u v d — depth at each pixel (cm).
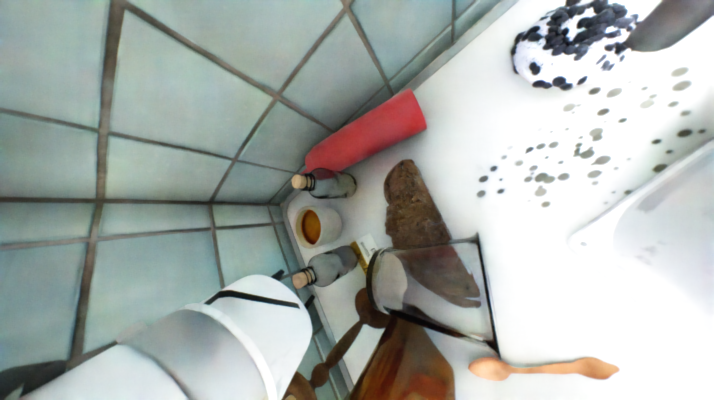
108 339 11.6
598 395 10.9
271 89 15.6
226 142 18.0
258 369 6.2
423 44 18.7
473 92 17.7
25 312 9.7
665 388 9.3
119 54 8.9
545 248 13.6
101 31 7.9
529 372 12.8
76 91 9.1
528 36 13.0
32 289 10.3
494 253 15.7
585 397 11.2
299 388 10.0
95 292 12.4
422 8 15.1
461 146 18.1
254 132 19.0
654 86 10.7
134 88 10.5
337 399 21.7
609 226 11.3
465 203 17.5
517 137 15.4
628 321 10.6
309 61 15.1
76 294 11.6
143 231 17.0
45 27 6.9
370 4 13.1
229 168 21.7
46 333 9.9
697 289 6.8
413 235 18.5
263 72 14.0
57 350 9.8
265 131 19.4
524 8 15.5
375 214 23.1
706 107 9.4
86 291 12.2
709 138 9.3
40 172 11.2
